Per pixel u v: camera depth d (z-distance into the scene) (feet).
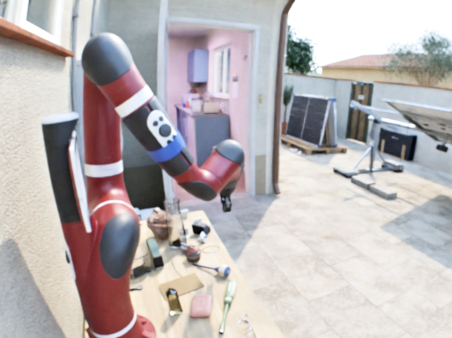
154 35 7.358
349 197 13.200
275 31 9.849
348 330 5.781
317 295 6.719
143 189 9.046
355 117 27.240
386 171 18.486
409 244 9.620
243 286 3.100
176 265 3.242
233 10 8.578
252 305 2.843
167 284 2.864
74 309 2.166
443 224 11.523
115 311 1.761
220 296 2.887
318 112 20.819
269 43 9.917
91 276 1.604
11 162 1.250
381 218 11.390
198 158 14.817
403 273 7.974
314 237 9.348
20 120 1.384
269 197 12.111
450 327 6.090
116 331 1.810
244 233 9.023
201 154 14.843
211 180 2.294
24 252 1.341
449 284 7.664
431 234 10.527
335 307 6.401
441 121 11.898
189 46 18.910
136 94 1.597
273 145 11.556
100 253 1.626
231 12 8.570
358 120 26.980
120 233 1.731
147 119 1.713
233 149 2.473
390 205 12.846
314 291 6.843
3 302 0.901
